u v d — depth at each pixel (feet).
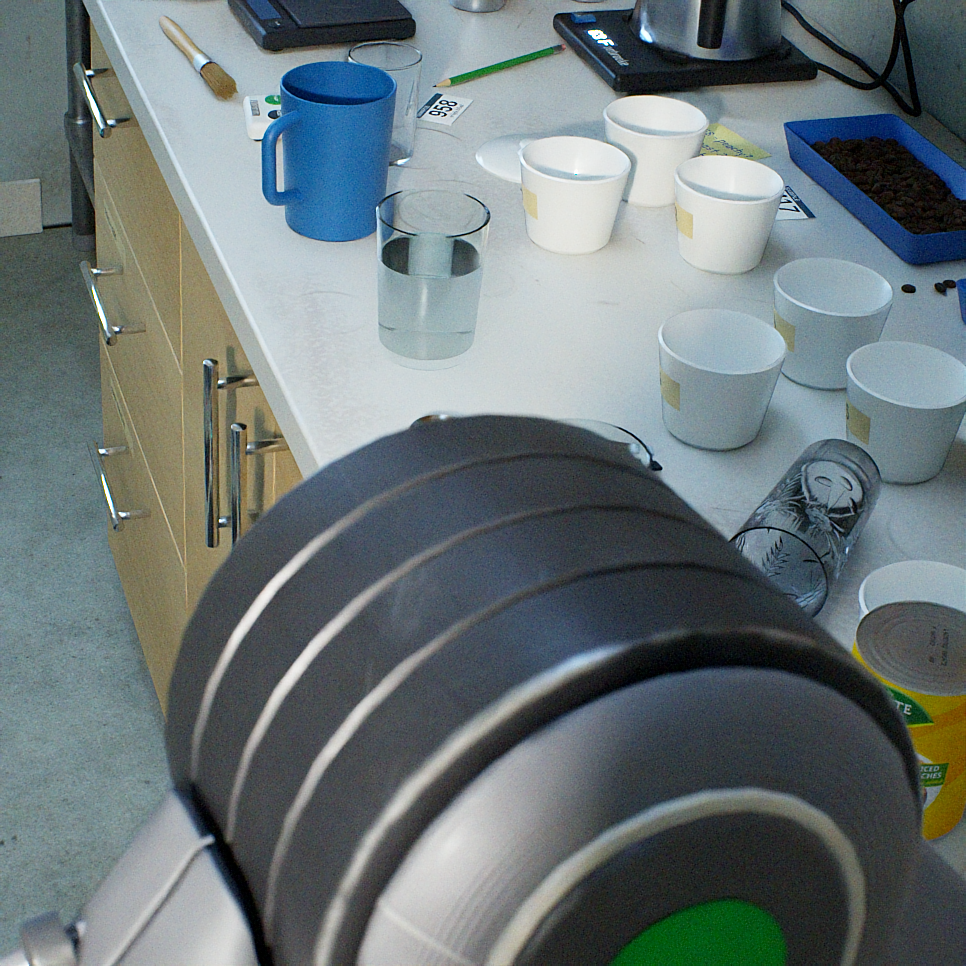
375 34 6.228
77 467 9.505
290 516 0.991
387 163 5.105
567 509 0.946
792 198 5.521
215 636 0.986
